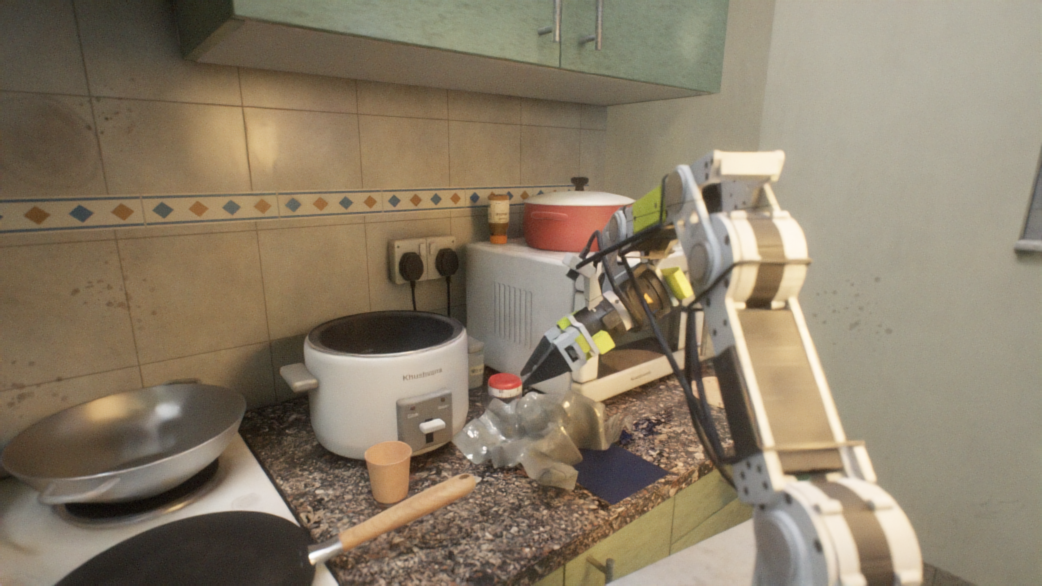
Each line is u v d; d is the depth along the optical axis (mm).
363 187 1031
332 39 675
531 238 1059
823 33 1730
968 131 1492
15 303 748
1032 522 1517
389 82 1018
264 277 950
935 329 1622
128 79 776
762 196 493
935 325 1620
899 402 1726
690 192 483
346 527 658
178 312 876
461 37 743
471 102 1144
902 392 1715
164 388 841
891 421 1752
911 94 1578
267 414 957
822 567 335
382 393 746
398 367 742
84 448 753
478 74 927
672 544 886
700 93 1158
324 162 975
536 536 642
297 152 942
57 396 798
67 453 732
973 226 1516
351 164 1007
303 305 1004
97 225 787
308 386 757
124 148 789
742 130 1857
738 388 417
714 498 948
